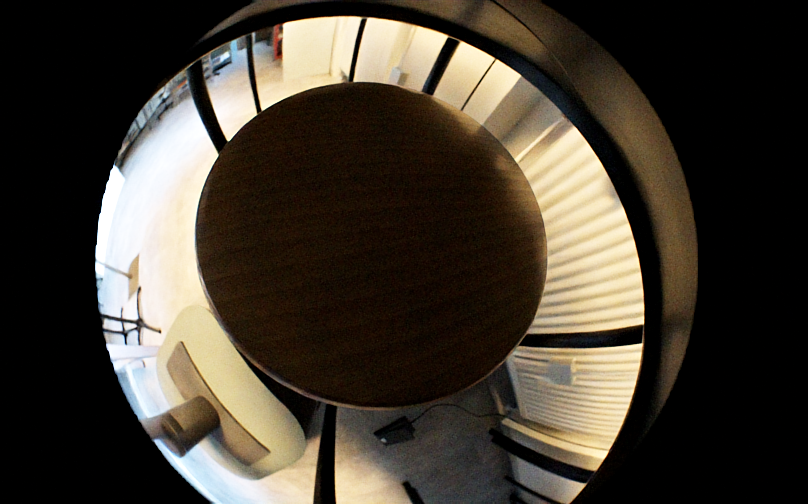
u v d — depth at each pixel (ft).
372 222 0.357
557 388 1.175
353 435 1.648
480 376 0.325
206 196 0.255
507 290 0.400
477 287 0.379
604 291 0.719
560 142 0.704
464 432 1.977
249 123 0.327
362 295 0.313
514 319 0.384
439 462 1.734
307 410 1.126
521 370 1.708
